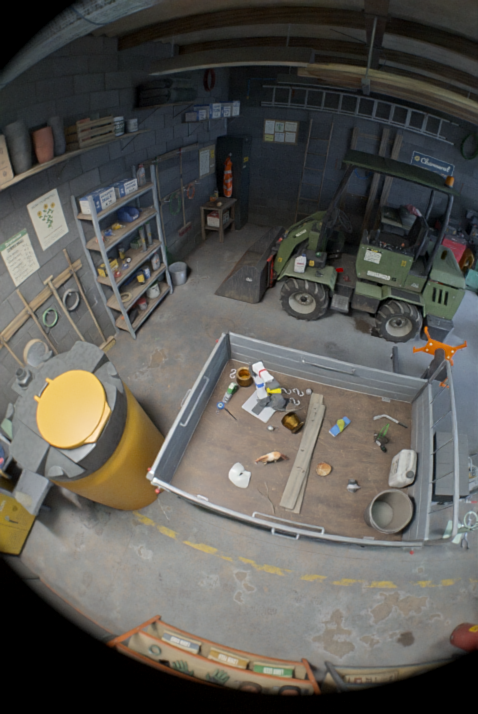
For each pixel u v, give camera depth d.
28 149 1.045
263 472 1.684
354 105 3.557
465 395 2.915
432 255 2.793
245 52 1.452
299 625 1.131
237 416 1.983
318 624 1.142
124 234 2.402
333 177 4.528
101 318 2.730
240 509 1.463
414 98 1.180
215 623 1.068
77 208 1.958
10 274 1.383
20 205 1.308
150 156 2.731
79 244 2.132
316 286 3.222
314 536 1.156
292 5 1.155
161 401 2.517
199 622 1.048
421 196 4.307
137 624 0.889
